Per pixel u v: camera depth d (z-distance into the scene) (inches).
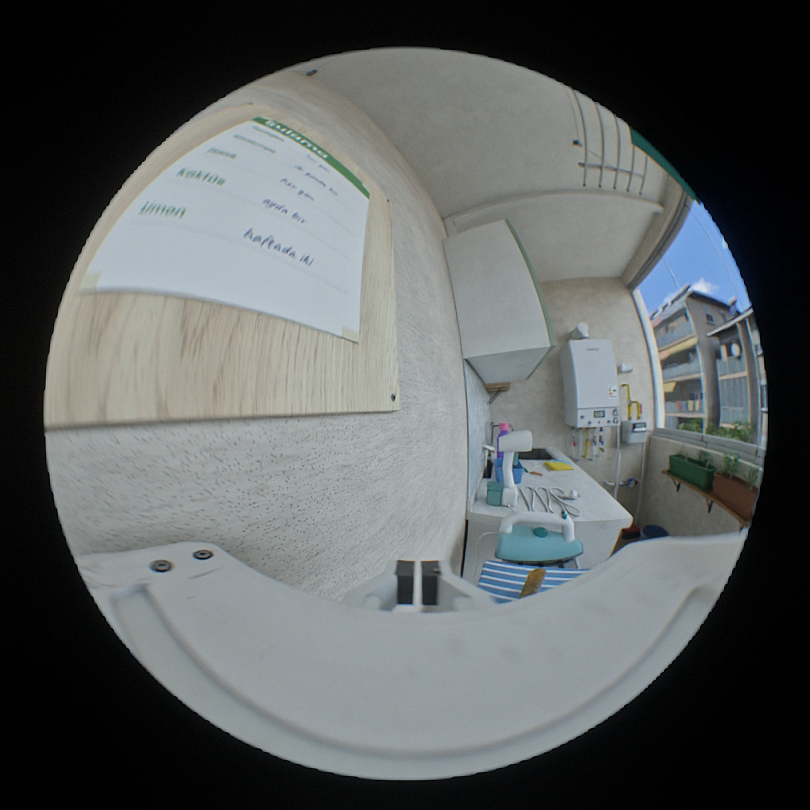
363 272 5.60
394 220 8.52
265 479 3.17
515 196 17.12
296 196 2.45
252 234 1.97
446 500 14.14
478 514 20.80
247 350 2.62
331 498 4.75
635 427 26.38
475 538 20.86
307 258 3.48
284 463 3.65
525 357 20.13
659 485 17.03
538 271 40.65
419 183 16.84
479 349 20.35
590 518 12.41
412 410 9.38
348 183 4.02
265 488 3.13
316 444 4.51
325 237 3.83
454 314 20.60
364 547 5.64
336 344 4.71
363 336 5.71
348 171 3.77
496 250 17.11
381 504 6.76
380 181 6.84
